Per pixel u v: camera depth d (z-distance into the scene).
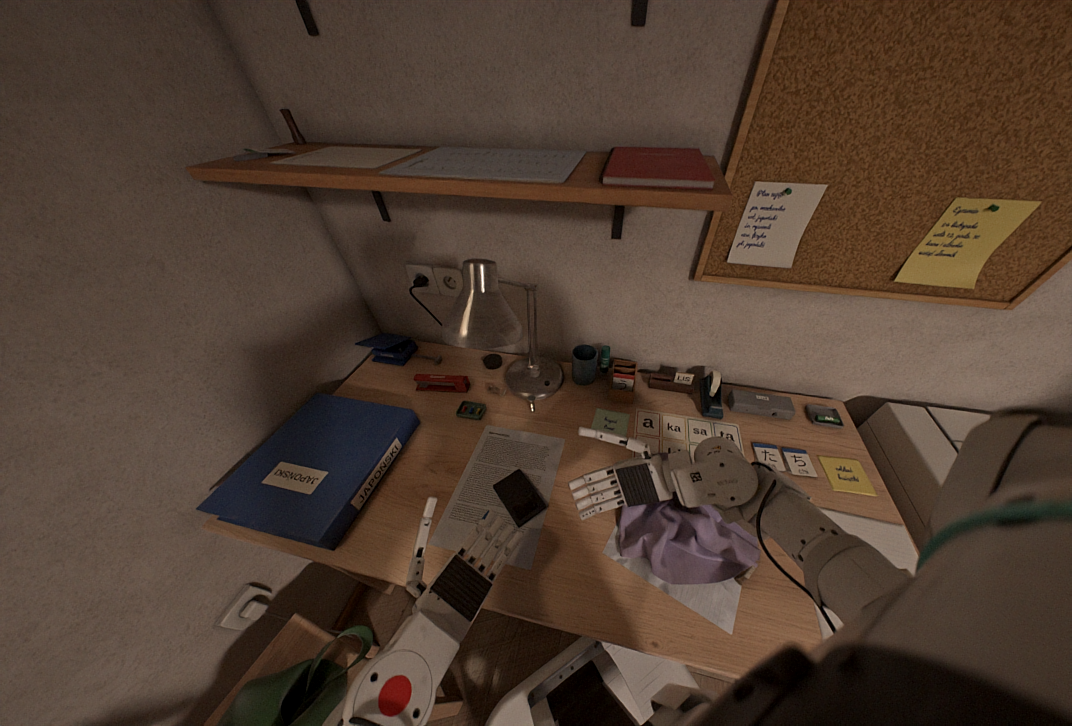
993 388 0.771
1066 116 0.451
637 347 0.917
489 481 0.713
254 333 0.728
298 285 0.808
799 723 0.066
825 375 0.847
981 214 0.543
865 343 0.761
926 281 0.619
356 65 0.596
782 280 0.690
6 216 0.424
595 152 0.601
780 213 0.604
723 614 0.539
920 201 0.549
